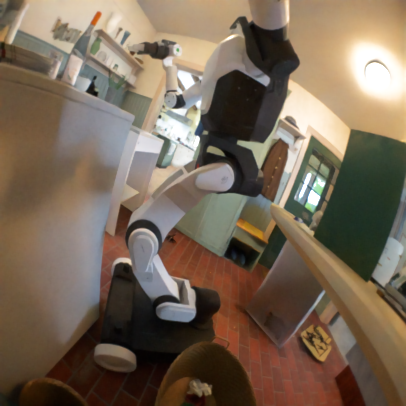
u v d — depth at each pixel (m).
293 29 1.046
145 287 0.611
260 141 0.535
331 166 1.972
